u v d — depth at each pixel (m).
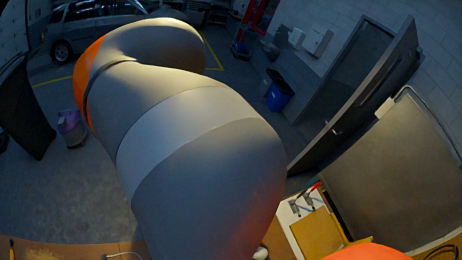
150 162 0.069
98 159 1.272
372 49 2.085
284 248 0.647
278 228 0.708
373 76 0.842
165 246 0.058
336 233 0.746
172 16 2.583
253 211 0.069
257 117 0.106
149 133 0.074
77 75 0.104
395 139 0.593
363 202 0.763
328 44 1.909
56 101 1.317
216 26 6.133
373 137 0.706
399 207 0.558
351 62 2.214
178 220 0.059
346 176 0.873
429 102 0.907
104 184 1.164
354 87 2.939
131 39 0.138
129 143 0.076
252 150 0.079
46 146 0.922
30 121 0.603
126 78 0.094
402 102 0.536
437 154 0.386
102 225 0.934
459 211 0.226
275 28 3.059
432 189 0.398
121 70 0.101
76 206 0.884
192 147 0.071
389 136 0.622
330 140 1.536
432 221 0.364
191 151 0.070
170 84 0.091
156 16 2.342
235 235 0.063
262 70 3.651
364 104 1.192
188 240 0.057
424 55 0.821
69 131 1.000
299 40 2.318
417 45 0.700
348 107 1.065
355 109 1.158
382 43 2.015
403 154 0.556
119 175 0.083
